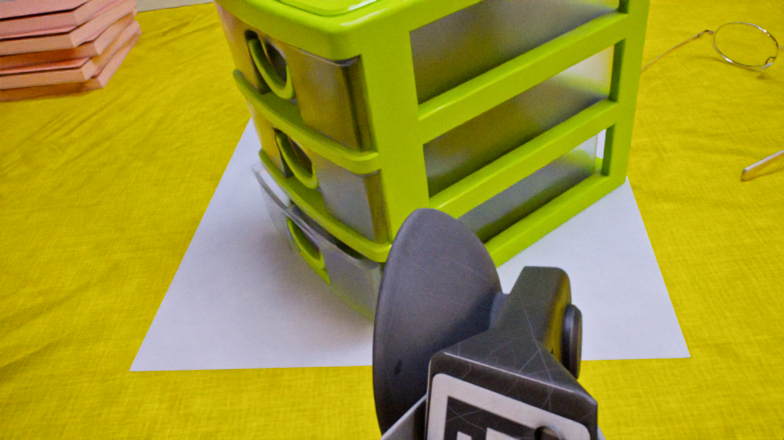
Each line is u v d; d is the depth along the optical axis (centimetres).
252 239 41.9
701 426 28.1
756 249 35.9
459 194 31.9
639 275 35.4
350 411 30.8
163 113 57.5
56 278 41.3
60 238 44.6
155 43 70.9
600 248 37.4
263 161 37.7
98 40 61.9
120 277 40.6
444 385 6.8
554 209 38.4
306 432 30.2
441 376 6.8
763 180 40.4
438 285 8.5
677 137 45.2
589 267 36.3
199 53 67.2
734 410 28.5
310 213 33.8
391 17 24.1
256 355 34.2
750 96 48.1
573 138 35.6
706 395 29.2
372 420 30.3
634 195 40.8
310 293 37.4
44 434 31.9
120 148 53.5
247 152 50.5
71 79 61.0
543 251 37.8
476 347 6.8
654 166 42.9
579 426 5.8
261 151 38.5
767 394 28.9
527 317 7.5
